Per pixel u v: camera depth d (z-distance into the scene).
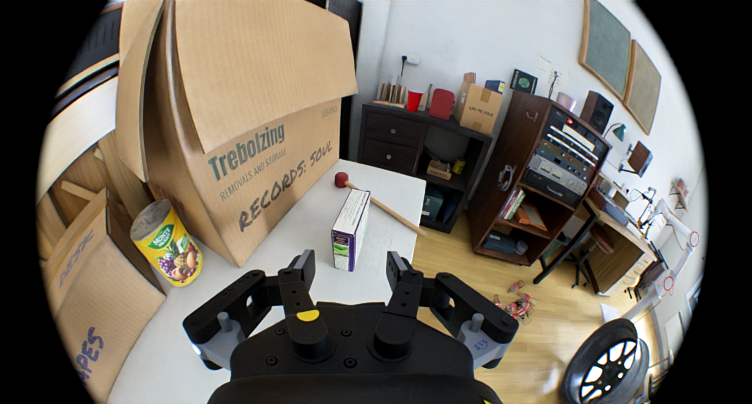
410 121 0.989
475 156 1.048
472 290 0.086
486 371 0.637
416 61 1.032
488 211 1.117
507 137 0.998
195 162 0.121
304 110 0.264
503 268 1.160
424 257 1.192
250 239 0.228
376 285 0.234
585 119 0.659
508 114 0.999
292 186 0.303
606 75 0.393
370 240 0.290
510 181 0.853
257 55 0.120
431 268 1.131
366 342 0.056
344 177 0.367
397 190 0.400
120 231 0.102
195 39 0.058
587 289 0.958
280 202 0.281
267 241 0.262
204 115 0.092
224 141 0.116
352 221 0.213
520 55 0.752
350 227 0.205
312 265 0.135
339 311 0.072
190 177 0.122
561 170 0.683
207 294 0.177
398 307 0.068
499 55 0.822
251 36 0.104
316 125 0.315
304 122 0.277
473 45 0.850
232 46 0.092
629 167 0.634
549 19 0.444
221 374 0.112
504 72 0.884
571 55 0.528
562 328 0.741
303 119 0.271
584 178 0.626
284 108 0.173
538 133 0.639
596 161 0.540
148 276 0.126
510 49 0.758
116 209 0.121
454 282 0.095
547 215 1.029
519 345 0.721
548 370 0.546
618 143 0.631
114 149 0.131
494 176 1.134
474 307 0.071
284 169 0.267
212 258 0.219
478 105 0.823
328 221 0.310
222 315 0.054
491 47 0.809
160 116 0.088
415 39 0.953
